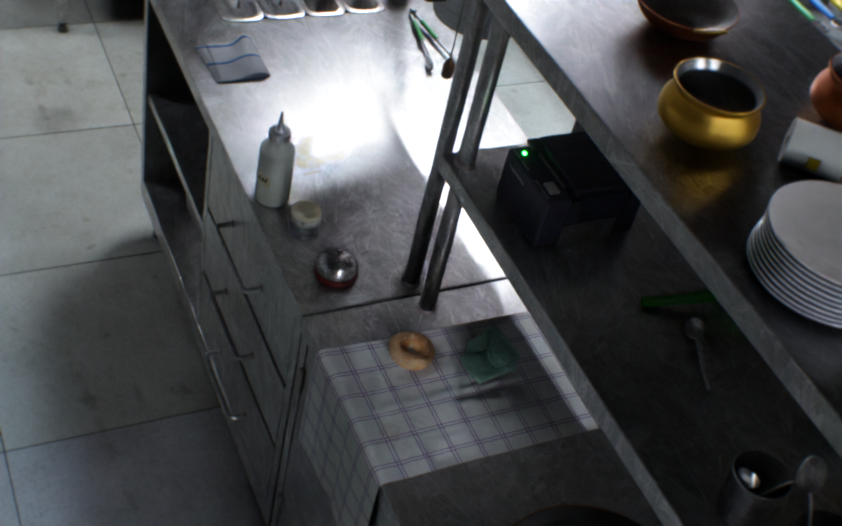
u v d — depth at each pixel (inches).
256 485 105.13
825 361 50.19
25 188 136.91
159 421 116.36
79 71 154.93
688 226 55.23
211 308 110.26
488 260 92.56
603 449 80.64
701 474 62.10
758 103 59.08
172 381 120.30
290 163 89.76
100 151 144.11
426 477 76.13
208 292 110.31
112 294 127.42
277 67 106.27
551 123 166.48
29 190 136.79
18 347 119.78
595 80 62.96
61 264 129.24
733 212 56.71
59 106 148.92
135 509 108.63
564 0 68.65
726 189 57.98
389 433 78.08
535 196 71.19
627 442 62.86
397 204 95.48
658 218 57.10
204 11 110.65
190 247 124.30
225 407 104.52
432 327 86.08
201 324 115.08
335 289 87.05
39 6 163.96
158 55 119.42
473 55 74.38
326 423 82.46
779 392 67.69
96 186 139.41
